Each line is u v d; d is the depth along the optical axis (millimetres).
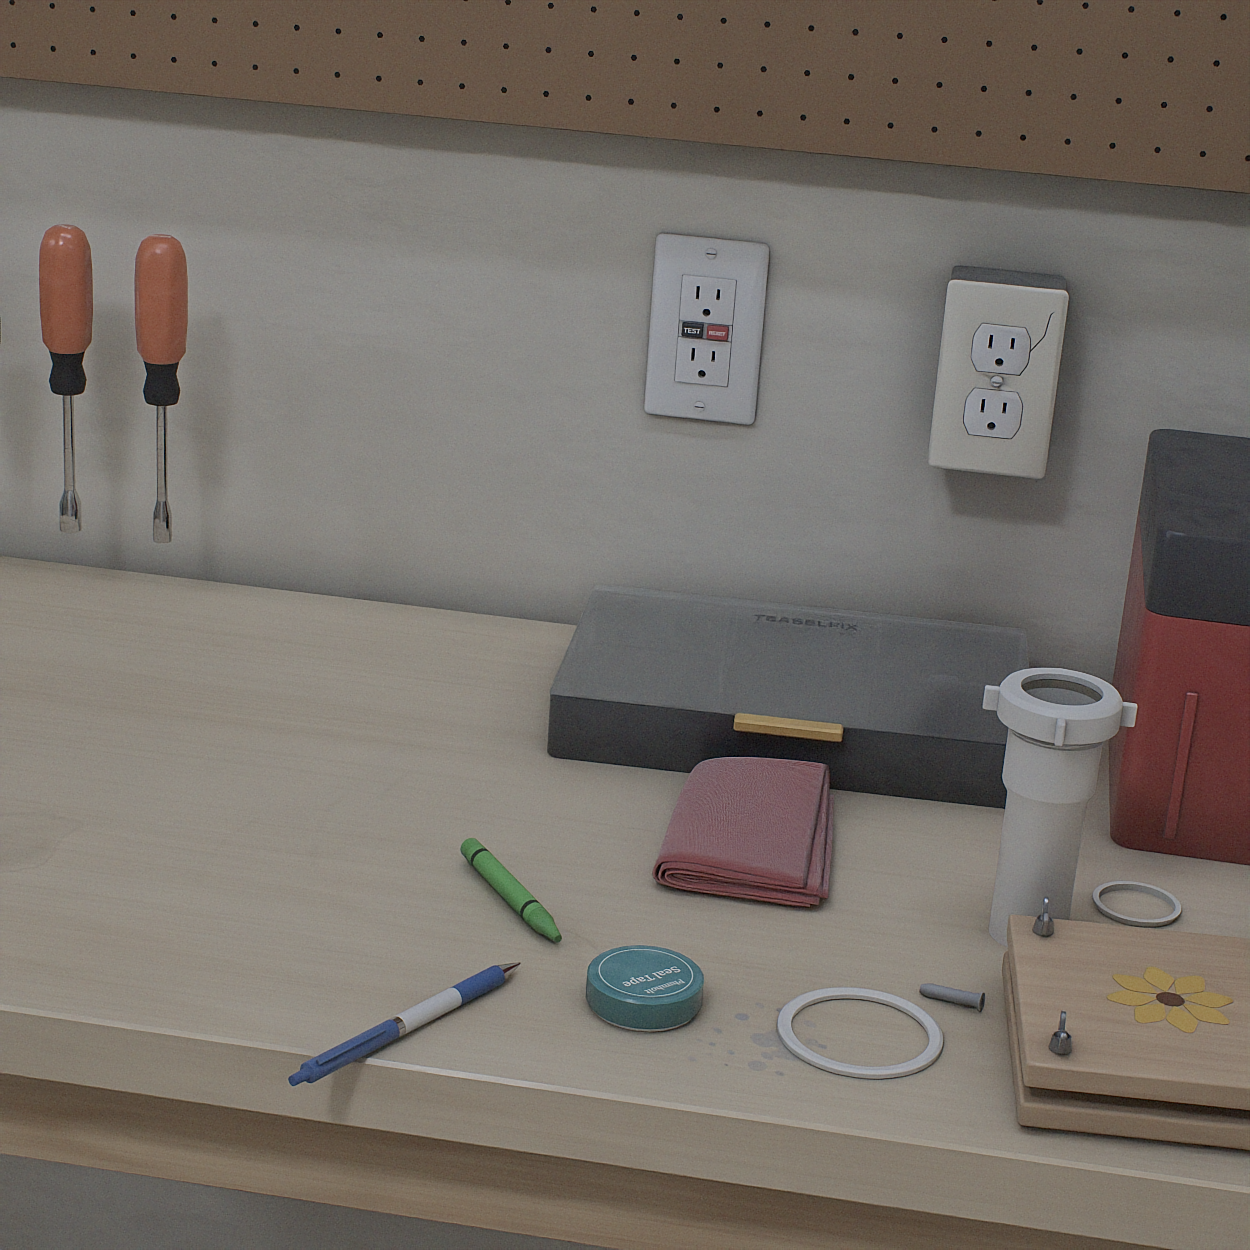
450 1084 1038
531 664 1477
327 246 1499
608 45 1391
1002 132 1372
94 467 1578
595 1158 1039
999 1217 1016
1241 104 1345
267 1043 1048
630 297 1479
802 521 1511
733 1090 1037
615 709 1333
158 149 1495
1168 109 1352
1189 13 1333
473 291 1494
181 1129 1106
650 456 1512
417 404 1526
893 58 1368
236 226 1504
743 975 1132
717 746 1333
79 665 1429
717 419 1491
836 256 1449
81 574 1572
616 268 1474
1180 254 1415
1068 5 1342
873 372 1470
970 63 1361
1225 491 1295
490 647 1499
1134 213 1411
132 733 1343
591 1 1384
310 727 1367
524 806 1288
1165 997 1067
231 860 1207
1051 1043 1018
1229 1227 999
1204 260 1414
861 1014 1105
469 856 1209
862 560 1513
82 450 1575
